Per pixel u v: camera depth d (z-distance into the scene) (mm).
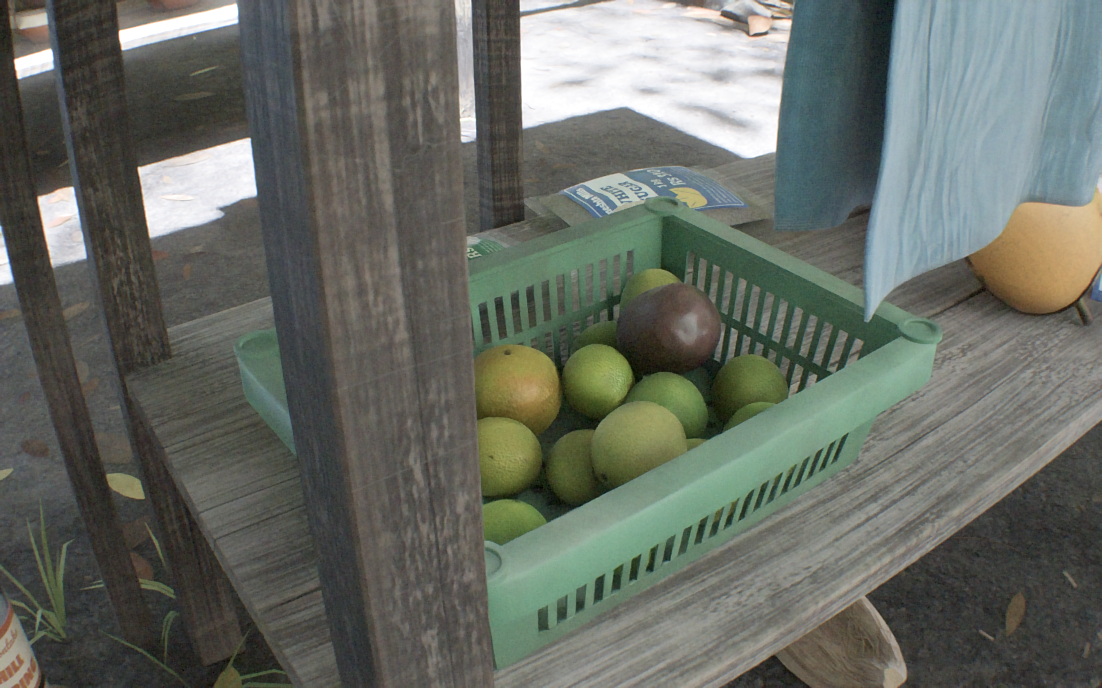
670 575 593
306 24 249
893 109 289
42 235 757
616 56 2744
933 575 1044
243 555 607
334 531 346
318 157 267
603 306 772
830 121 326
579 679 526
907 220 324
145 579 1046
